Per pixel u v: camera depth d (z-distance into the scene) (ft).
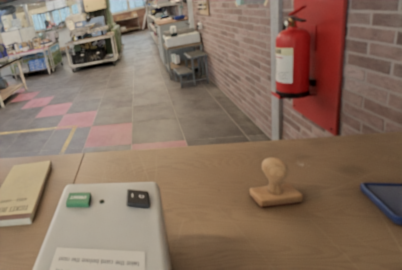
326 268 0.955
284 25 4.578
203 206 1.359
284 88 4.581
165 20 15.882
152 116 9.621
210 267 1.053
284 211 1.222
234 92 8.994
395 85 3.103
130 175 1.750
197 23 13.086
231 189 1.428
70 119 11.207
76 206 1.001
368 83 3.486
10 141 10.357
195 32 12.668
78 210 0.986
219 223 1.240
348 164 1.410
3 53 17.887
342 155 1.485
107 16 24.763
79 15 21.796
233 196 1.378
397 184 1.177
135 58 21.063
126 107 11.088
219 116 8.456
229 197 1.378
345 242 1.027
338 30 3.791
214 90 10.699
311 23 4.361
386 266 0.918
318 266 0.967
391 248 0.969
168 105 10.275
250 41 7.050
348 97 3.861
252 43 6.945
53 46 24.142
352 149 1.513
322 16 4.077
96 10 23.766
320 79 4.345
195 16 13.268
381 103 3.334
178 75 12.867
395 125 3.180
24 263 1.270
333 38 3.913
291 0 4.928
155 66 16.943
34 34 34.599
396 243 0.982
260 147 1.724
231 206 1.319
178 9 18.298
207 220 1.271
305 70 4.349
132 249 0.776
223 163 1.653
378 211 1.118
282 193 1.260
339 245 1.022
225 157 1.706
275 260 1.022
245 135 7.084
